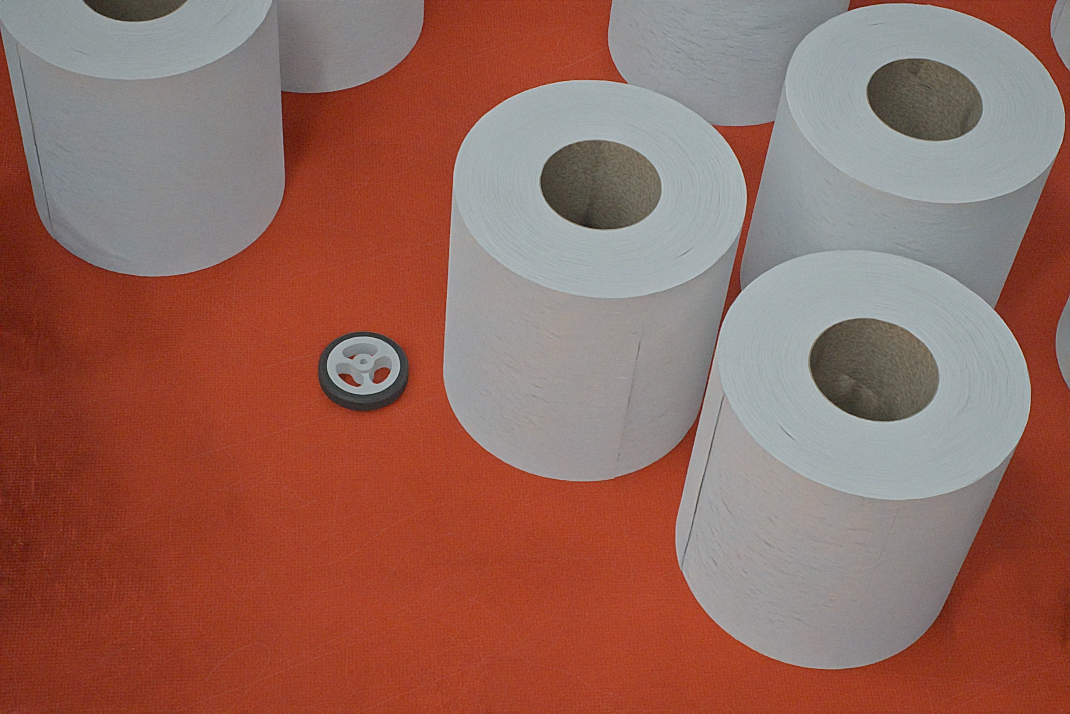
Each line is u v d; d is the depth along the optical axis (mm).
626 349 659
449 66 848
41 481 705
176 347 746
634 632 684
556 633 681
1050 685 682
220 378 738
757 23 790
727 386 618
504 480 719
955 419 616
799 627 661
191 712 654
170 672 662
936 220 679
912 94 729
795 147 695
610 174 692
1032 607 701
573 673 672
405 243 785
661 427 710
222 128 717
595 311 642
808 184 696
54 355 739
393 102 832
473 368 699
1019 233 712
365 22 810
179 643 669
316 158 810
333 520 703
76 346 743
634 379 675
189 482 709
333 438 725
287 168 805
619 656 678
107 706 653
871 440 609
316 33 805
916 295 646
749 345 628
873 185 675
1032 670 685
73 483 705
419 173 809
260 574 688
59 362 738
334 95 832
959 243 691
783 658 679
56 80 689
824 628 658
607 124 684
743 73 812
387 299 767
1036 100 706
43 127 717
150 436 720
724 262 657
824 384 664
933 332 637
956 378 626
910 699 675
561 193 696
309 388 738
